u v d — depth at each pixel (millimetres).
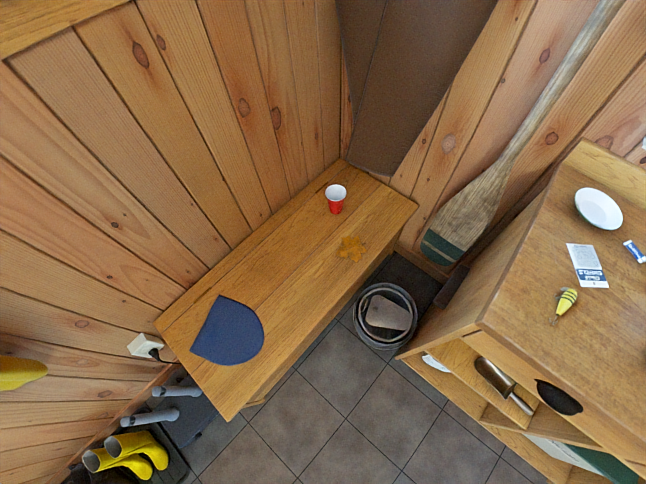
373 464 997
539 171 656
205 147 672
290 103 809
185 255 845
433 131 811
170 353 1105
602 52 414
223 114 655
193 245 847
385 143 848
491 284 560
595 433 430
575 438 533
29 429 701
